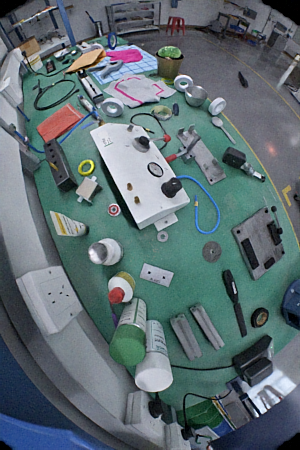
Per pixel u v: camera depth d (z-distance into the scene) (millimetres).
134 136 357
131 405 178
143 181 308
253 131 1338
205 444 214
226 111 1369
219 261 396
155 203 303
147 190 306
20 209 238
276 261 375
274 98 1434
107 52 499
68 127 444
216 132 441
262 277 387
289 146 1322
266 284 384
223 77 1461
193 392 344
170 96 462
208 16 1333
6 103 253
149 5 1044
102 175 428
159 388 183
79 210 418
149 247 404
